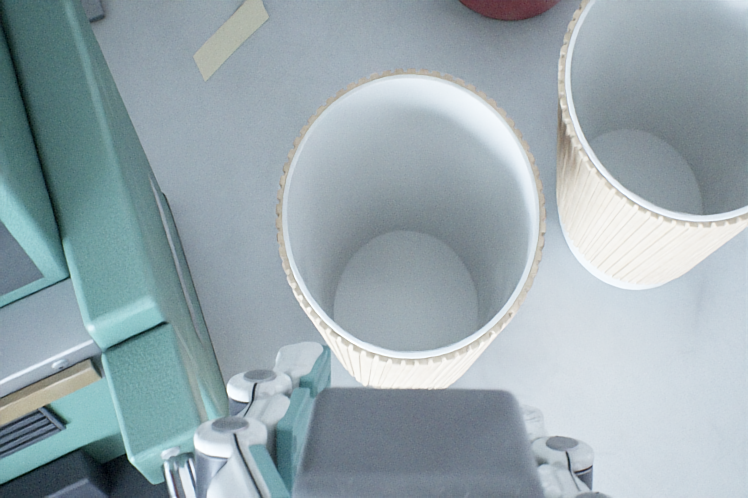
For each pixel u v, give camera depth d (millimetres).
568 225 497
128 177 324
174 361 308
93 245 304
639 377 505
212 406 399
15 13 326
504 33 559
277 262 523
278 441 227
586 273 520
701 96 499
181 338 334
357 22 562
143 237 308
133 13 564
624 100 519
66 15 326
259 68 554
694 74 493
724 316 513
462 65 554
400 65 554
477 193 469
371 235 519
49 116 316
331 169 452
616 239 452
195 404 306
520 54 556
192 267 523
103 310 298
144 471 312
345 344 396
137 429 303
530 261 405
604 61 485
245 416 235
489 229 474
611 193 417
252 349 510
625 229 435
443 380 452
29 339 312
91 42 352
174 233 488
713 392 503
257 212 531
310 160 431
